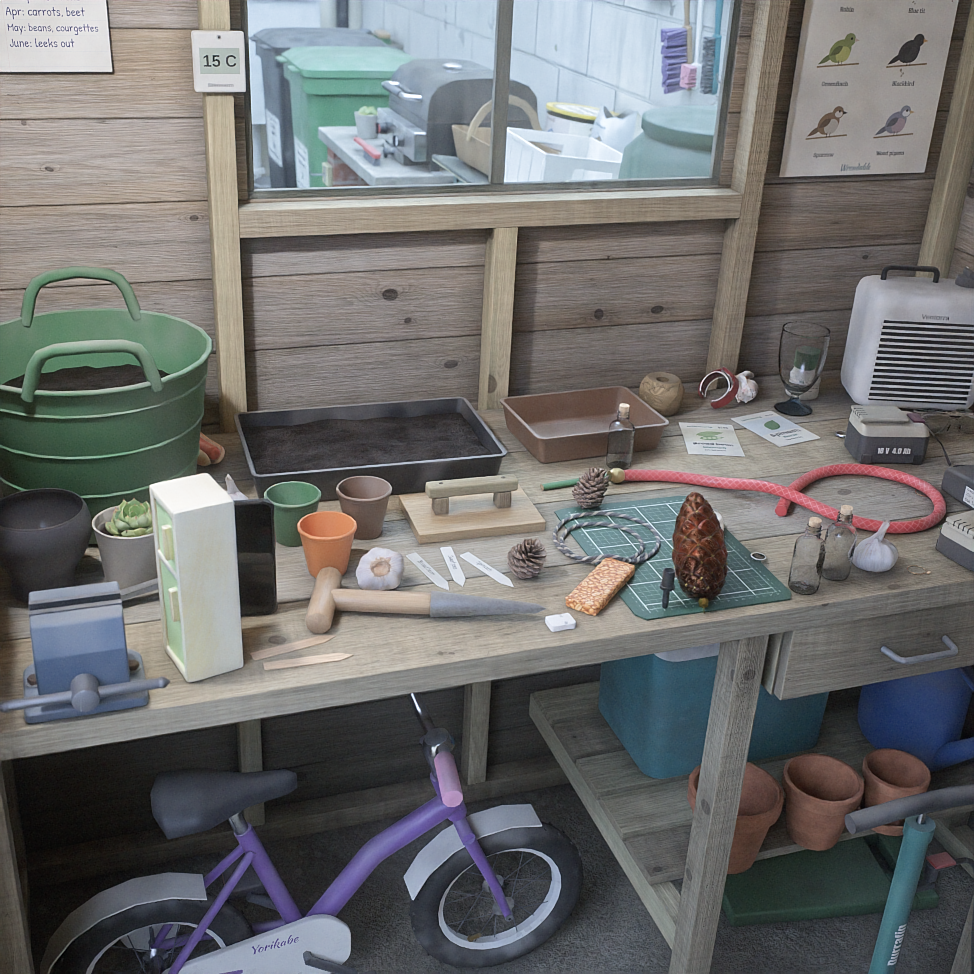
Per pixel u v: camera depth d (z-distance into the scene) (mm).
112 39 1683
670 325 2182
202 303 1884
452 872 1948
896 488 1878
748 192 2066
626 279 2112
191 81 1740
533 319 2086
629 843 2002
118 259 1814
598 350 2155
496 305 2002
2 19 1616
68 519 1520
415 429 1889
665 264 2125
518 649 1433
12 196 1727
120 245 1806
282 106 5115
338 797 2390
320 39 5045
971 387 2113
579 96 3910
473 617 1491
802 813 1974
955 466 1929
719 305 2177
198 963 1824
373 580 1511
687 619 1510
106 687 1237
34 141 1706
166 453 1577
